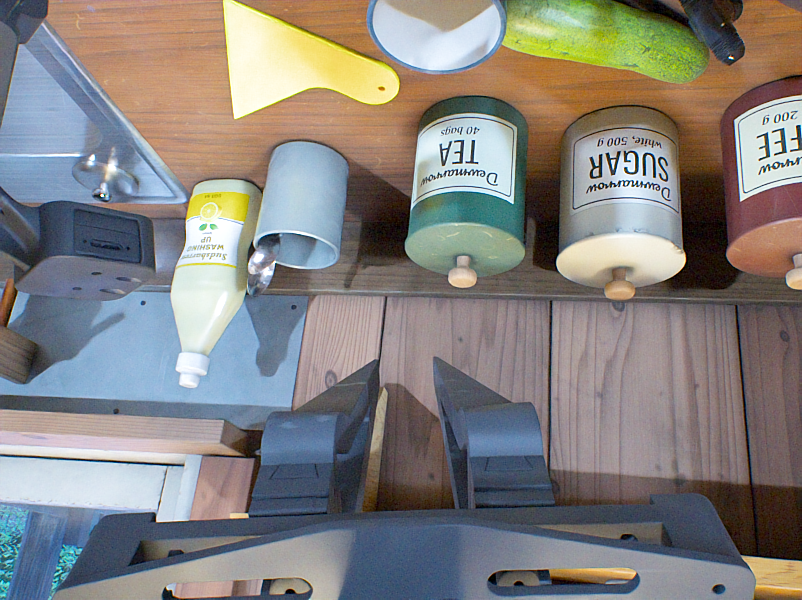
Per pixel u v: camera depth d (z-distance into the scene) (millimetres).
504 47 580
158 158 777
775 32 543
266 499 183
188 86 663
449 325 816
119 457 863
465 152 614
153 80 660
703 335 769
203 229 785
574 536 156
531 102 638
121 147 763
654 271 629
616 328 786
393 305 835
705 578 158
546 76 606
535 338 795
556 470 740
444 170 614
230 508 761
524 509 176
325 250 753
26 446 843
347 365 817
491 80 616
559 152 702
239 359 838
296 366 824
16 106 818
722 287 767
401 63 468
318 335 836
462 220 588
